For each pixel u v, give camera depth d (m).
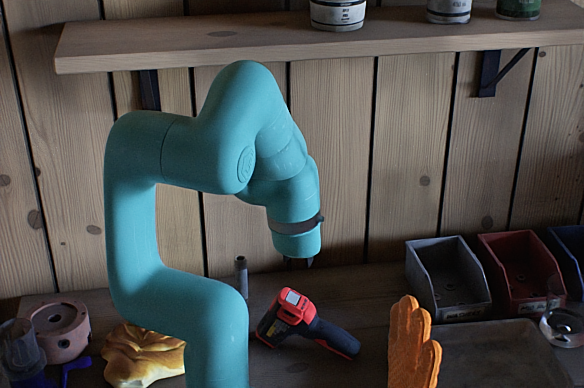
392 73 1.276
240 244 1.397
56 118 1.224
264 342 1.258
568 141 1.399
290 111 1.281
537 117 1.363
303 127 1.299
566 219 1.489
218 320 0.874
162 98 1.235
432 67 1.282
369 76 1.271
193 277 0.912
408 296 0.933
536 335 1.230
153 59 1.024
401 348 0.949
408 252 1.384
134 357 1.162
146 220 0.904
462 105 1.326
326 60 1.245
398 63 1.268
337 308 1.335
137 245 0.901
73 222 1.322
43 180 1.274
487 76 1.298
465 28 1.108
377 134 1.329
